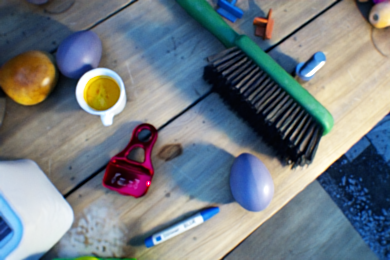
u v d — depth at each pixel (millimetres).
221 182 376
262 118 338
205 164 380
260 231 1120
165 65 410
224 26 384
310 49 427
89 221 356
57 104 389
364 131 402
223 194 373
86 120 386
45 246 300
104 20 428
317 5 445
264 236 1117
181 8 431
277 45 428
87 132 382
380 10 411
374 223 1158
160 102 397
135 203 365
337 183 1188
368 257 1116
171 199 368
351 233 1134
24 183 293
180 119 393
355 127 402
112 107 341
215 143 387
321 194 1164
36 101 357
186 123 392
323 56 353
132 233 357
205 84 406
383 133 1245
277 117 340
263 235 1118
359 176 1199
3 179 270
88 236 352
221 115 397
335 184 1185
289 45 426
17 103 387
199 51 417
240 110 377
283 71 358
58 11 421
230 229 363
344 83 417
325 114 345
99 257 348
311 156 326
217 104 400
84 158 375
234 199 372
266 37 424
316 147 334
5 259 242
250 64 372
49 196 322
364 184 1193
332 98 411
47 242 302
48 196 320
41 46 407
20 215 251
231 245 359
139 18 424
